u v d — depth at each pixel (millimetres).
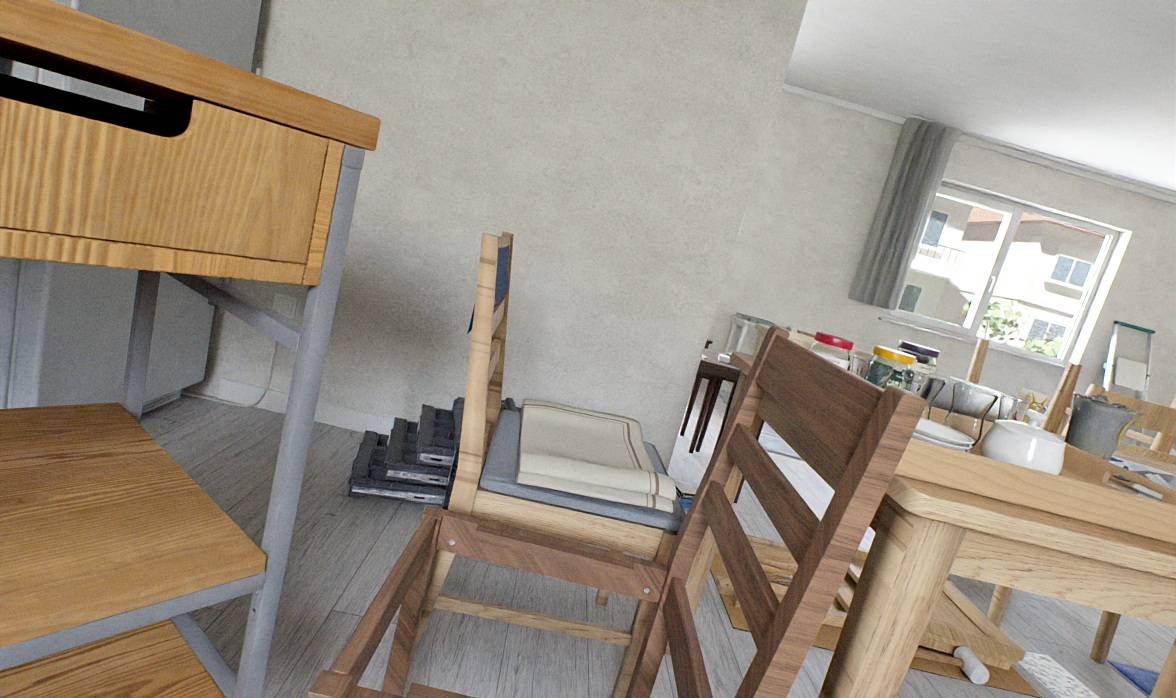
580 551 987
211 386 2272
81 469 781
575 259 2207
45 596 570
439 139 2123
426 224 2176
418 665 1247
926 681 1659
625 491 1141
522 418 1420
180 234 536
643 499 1132
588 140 2131
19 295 1409
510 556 997
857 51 4201
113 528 686
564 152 2137
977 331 5853
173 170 517
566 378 2289
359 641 675
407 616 1008
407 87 2089
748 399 933
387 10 2043
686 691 775
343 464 2014
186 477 824
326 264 653
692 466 2903
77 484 748
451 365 2272
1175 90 3552
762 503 740
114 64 469
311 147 600
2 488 705
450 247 2192
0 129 430
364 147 646
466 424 1092
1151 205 5538
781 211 5495
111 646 799
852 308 5670
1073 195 5510
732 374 2478
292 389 686
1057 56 3527
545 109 2110
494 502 1129
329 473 1931
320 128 604
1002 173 5464
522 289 2224
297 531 1588
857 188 5468
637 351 2274
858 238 5551
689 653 805
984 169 5455
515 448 1267
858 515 552
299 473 707
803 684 1509
